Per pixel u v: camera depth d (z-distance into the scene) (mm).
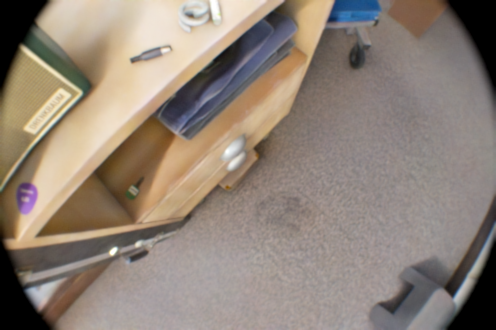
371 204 1091
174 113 385
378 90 1206
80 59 220
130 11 231
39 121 177
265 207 1092
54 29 231
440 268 1023
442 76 1227
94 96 212
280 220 1080
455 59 1255
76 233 284
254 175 1122
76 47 224
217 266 1043
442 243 1047
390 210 1084
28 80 144
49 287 788
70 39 226
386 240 1057
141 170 481
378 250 1049
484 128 1165
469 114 1181
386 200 1094
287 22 442
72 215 305
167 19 228
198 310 1005
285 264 1043
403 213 1080
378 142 1150
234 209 1092
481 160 1128
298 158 1137
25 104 155
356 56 1148
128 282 1028
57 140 203
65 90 180
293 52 533
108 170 482
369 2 948
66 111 198
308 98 1198
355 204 1092
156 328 987
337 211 1086
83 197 368
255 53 425
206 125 472
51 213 207
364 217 1080
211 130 497
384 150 1141
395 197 1096
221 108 477
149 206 467
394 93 1203
